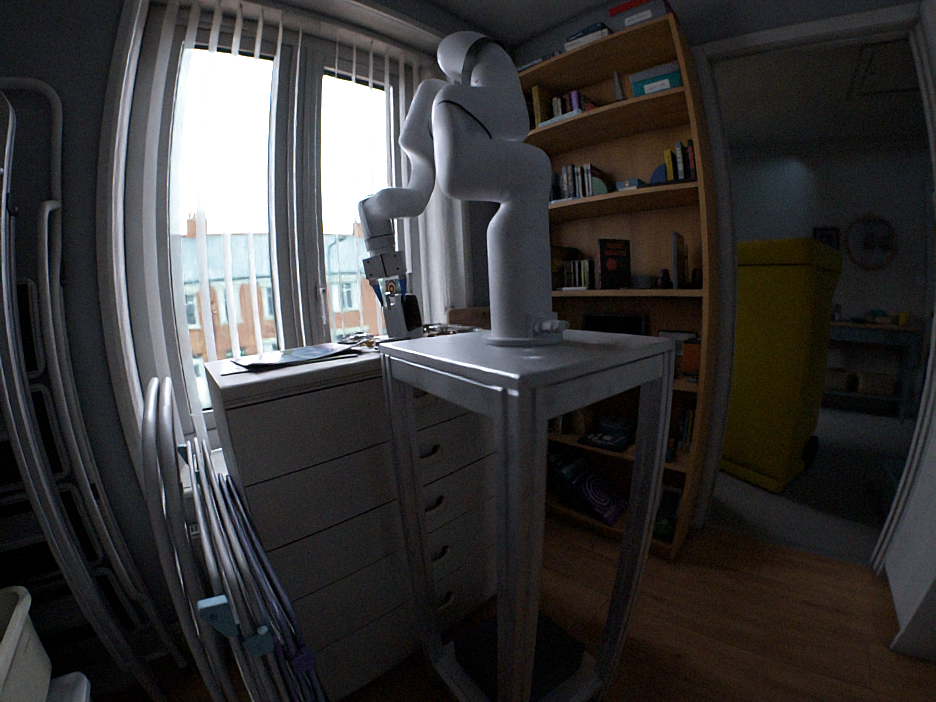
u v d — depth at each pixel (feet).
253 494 1.782
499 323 1.720
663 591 3.329
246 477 1.753
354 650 2.296
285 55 3.451
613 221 4.572
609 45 3.291
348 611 2.252
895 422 5.835
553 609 3.357
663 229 4.097
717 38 2.935
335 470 2.146
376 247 2.706
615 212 4.409
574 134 4.190
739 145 8.197
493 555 3.404
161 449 1.432
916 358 5.742
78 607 1.428
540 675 1.936
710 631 2.623
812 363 4.453
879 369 6.616
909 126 4.318
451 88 1.476
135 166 2.594
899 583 1.862
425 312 5.073
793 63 4.002
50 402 1.694
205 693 2.079
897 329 5.597
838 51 3.240
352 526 2.253
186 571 1.342
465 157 1.449
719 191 3.503
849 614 2.123
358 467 2.262
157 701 1.627
